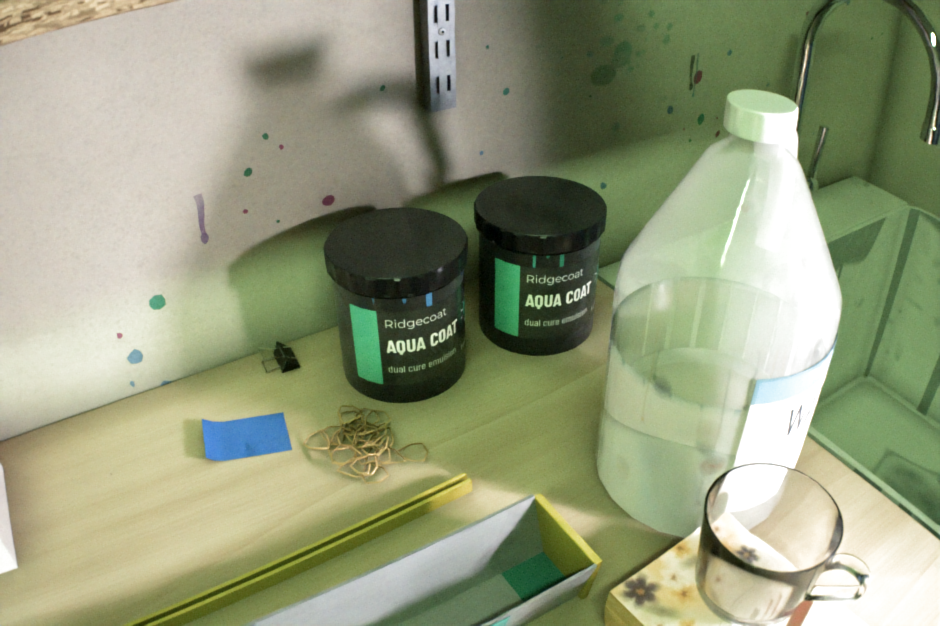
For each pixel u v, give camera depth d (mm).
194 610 475
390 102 675
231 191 634
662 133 880
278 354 709
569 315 701
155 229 612
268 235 674
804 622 429
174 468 596
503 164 778
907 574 495
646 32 793
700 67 862
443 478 592
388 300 606
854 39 1003
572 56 757
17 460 594
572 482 588
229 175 627
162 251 625
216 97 588
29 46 487
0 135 504
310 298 730
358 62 640
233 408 658
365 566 522
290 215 676
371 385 661
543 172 812
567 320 703
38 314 586
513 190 715
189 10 542
